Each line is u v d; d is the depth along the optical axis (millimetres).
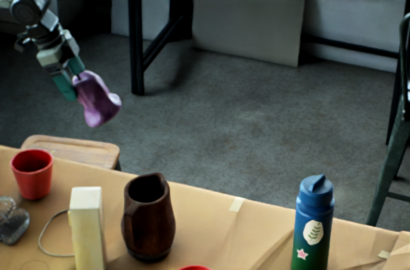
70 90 2145
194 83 4616
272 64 4789
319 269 2295
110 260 2321
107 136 4251
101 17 5053
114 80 4601
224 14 4747
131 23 4276
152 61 4750
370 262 2370
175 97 4515
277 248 2389
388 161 3633
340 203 3987
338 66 4811
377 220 3786
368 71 4793
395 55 4676
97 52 4792
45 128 4273
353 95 4615
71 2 4809
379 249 2408
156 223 2255
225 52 4837
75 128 4284
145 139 4248
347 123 4432
